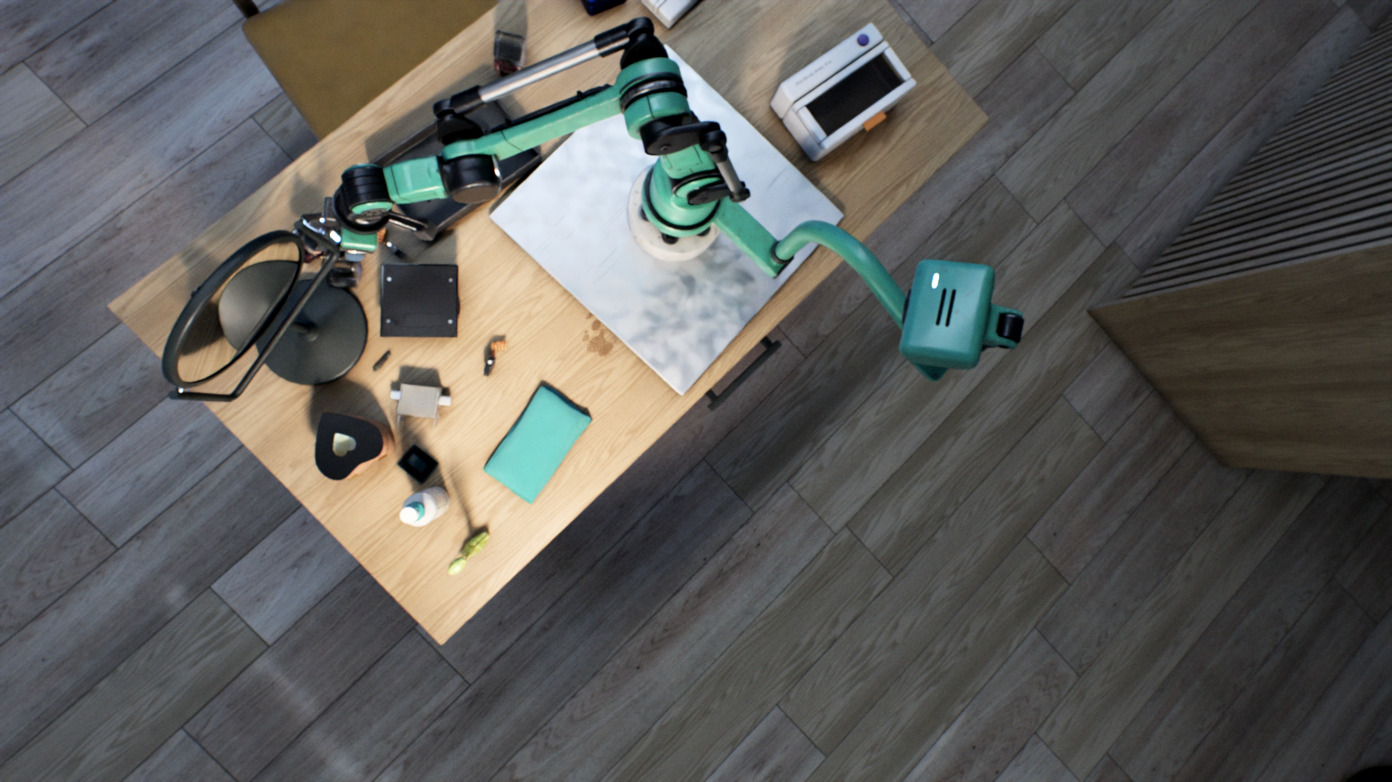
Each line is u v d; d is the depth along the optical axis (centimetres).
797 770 173.6
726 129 102.7
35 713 148.7
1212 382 178.2
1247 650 196.3
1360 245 127.7
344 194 65.9
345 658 158.9
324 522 91.2
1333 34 216.0
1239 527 198.7
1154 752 189.5
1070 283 195.6
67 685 150.0
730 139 102.7
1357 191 143.3
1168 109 204.9
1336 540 203.5
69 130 157.6
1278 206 162.1
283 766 155.3
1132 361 196.1
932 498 184.5
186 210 160.2
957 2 196.2
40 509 151.4
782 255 87.9
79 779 149.2
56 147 156.9
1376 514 206.2
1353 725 199.8
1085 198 198.4
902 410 184.8
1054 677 186.4
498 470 93.6
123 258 157.4
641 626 170.1
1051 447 191.1
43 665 149.5
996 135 195.2
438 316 91.1
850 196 106.2
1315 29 215.1
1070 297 195.3
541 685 165.4
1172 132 204.6
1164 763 189.8
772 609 175.5
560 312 98.0
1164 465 196.3
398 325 90.2
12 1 157.7
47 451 152.4
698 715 170.7
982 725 182.2
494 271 97.0
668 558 172.3
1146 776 188.7
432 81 97.4
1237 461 192.8
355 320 92.3
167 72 161.7
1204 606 195.1
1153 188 202.2
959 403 187.6
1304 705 197.8
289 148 164.8
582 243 98.1
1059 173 197.5
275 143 164.3
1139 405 196.6
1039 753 184.2
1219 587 196.3
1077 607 189.0
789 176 103.7
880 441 183.2
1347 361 144.9
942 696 181.1
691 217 86.8
